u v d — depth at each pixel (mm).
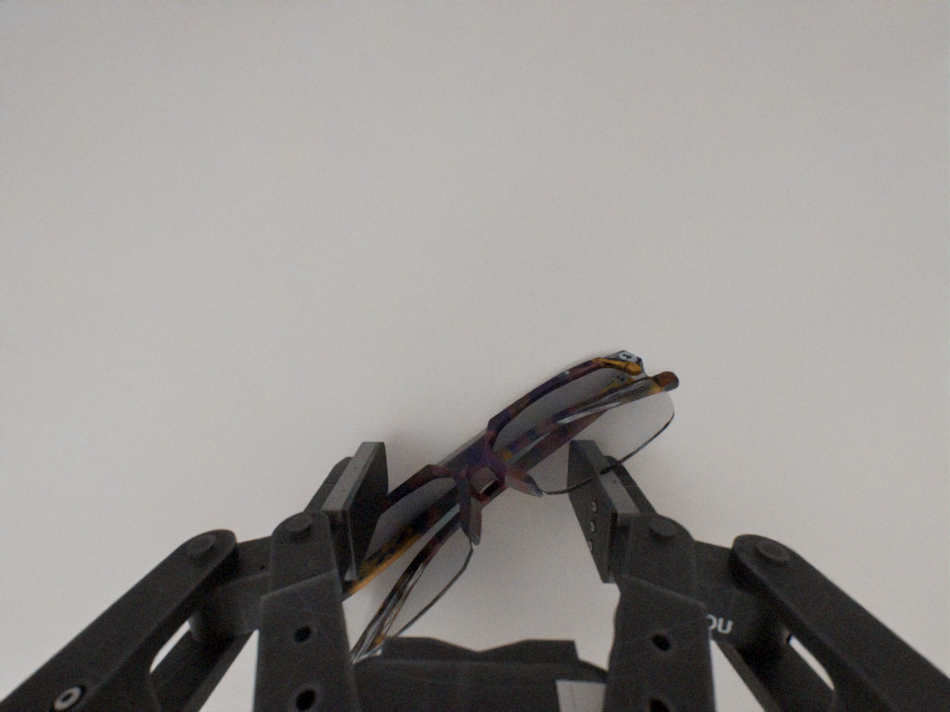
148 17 234
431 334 149
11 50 238
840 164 153
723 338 137
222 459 142
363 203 172
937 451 119
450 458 123
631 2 194
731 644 71
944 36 168
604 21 192
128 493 142
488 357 144
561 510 125
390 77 195
